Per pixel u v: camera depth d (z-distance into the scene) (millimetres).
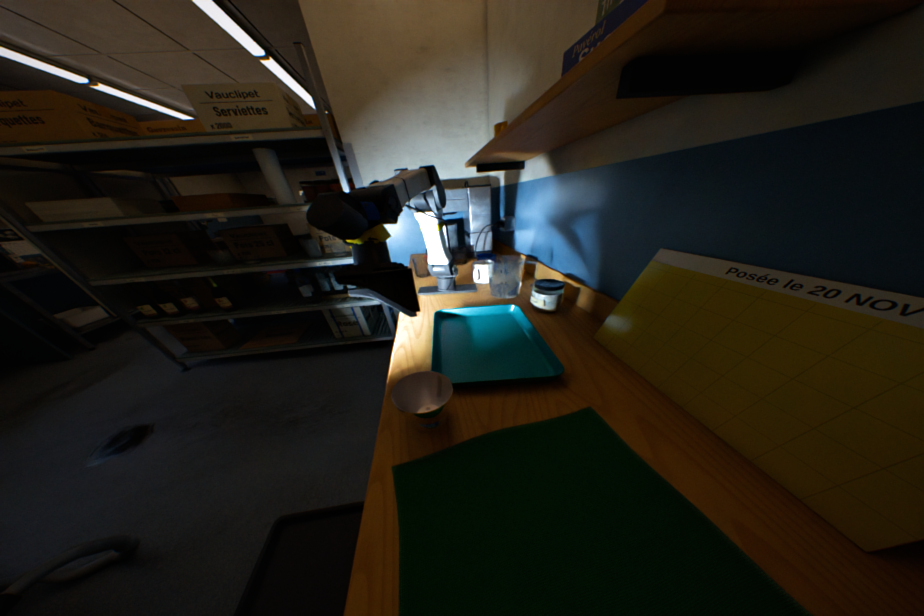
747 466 266
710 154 321
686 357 344
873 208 212
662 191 393
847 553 200
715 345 315
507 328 575
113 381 1680
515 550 216
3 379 1798
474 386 408
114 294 1444
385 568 211
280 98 1047
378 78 1040
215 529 841
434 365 442
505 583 198
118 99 2445
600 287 580
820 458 227
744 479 255
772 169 268
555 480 266
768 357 269
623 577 196
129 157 1276
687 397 335
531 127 429
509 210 1092
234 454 1100
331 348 1879
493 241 1398
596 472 270
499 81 956
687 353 344
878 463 200
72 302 2444
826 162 232
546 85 654
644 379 396
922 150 188
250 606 664
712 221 332
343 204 308
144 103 2426
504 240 1235
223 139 1032
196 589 708
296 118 1175
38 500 973
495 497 255
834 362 228
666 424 319
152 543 816
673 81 234
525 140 529
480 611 185
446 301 759
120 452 1151
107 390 1592
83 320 2201
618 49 207
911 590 181
